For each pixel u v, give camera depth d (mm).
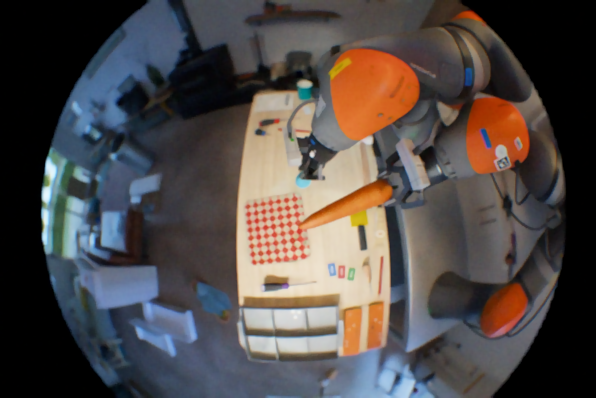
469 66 69
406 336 498
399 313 1208
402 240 613
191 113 1643
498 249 519
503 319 118
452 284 441
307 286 566
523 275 109
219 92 1512
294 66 1420
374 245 592
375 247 591
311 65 1621
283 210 624
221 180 1498
